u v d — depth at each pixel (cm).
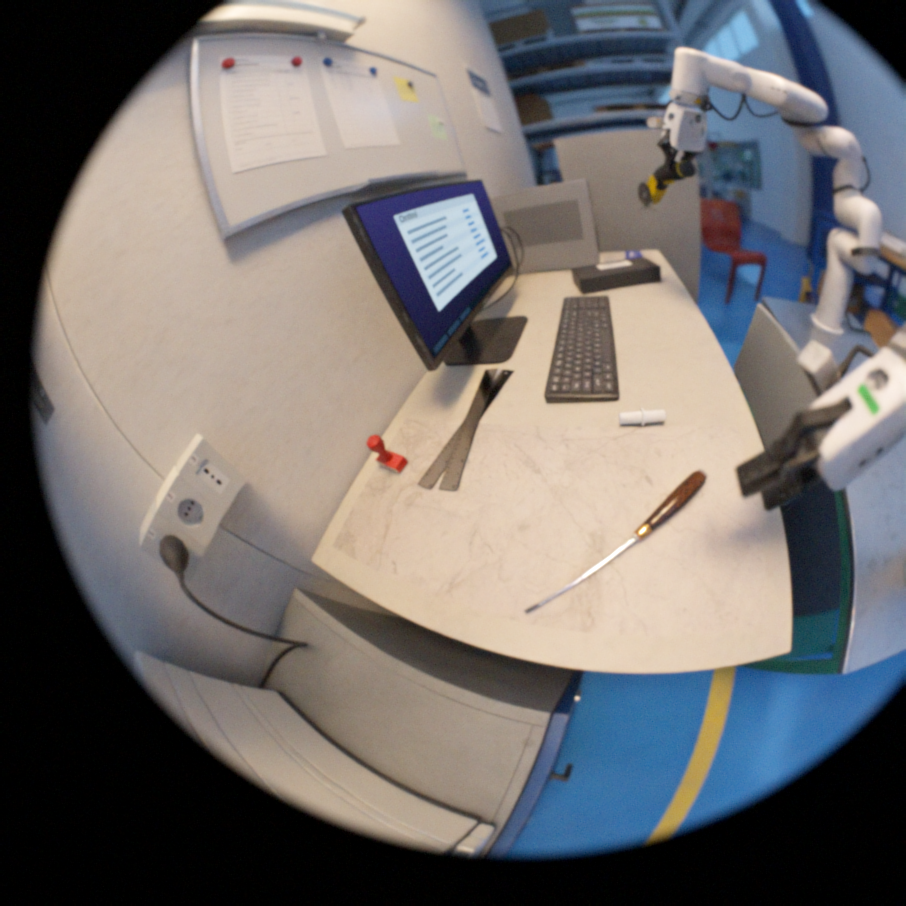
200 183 13.5
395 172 51.8
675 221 102.6
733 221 183.0
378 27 24.4
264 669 13.6
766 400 43.7
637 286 81.9
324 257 39.9
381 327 55.7
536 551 30.5
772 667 16.9
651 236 111.2
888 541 11.4
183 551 10.5
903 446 18.5
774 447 15.5
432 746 10.0
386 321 57.1
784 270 228.9
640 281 80.9
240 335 26.6
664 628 19.2
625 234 114.2
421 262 44.2
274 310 31.9
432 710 14.4
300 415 37.1
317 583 33.2
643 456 37.3
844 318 46.8
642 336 60.3
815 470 15.9
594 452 40.1
